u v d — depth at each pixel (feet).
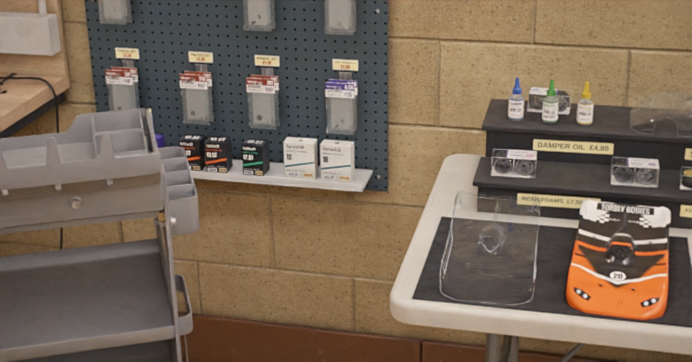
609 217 6.836
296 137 8.898
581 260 6.323
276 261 9.502
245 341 9.827
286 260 9.474
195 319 9.868
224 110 8.963
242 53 8.728
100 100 9.211
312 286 9.510
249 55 8.720
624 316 5.995
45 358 7.012
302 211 9.247
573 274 6.195
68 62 9.245
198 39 8.775
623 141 7.413
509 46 8.270
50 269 6.821
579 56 8.166
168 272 6.081
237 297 9.745
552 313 6.064
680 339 5.870
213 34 8.726
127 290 6.543
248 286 9.672
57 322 6.194
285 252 9.445
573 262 6.293
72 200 5.512
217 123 9.025
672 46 7.972
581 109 7.507
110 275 6.731
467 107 8.535
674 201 6.983
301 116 8.815
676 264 6.583
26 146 6.560
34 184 5.225
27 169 5.189
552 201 7.219
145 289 6.551
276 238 9.413
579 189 7.111
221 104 8.949
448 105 8.568
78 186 5.417
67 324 6.170
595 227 6.723
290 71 8.687
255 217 9.383
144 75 9.019
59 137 6.590
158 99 9.073
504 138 7.612
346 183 8.486
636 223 6.756
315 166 8.671
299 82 8.705
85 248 6.908
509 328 6.100
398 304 6.240
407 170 8.866
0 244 10.164
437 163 8.779
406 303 6.215
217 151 8.768
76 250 6.896
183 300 9.902
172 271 5.856
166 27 8.803
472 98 8.497
